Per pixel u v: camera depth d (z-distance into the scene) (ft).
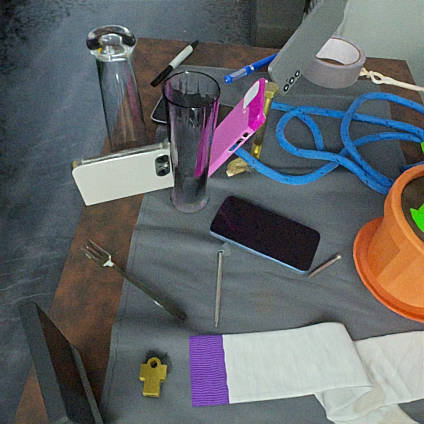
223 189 1.669
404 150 1.890
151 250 1.461
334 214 1.628
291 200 1.659
